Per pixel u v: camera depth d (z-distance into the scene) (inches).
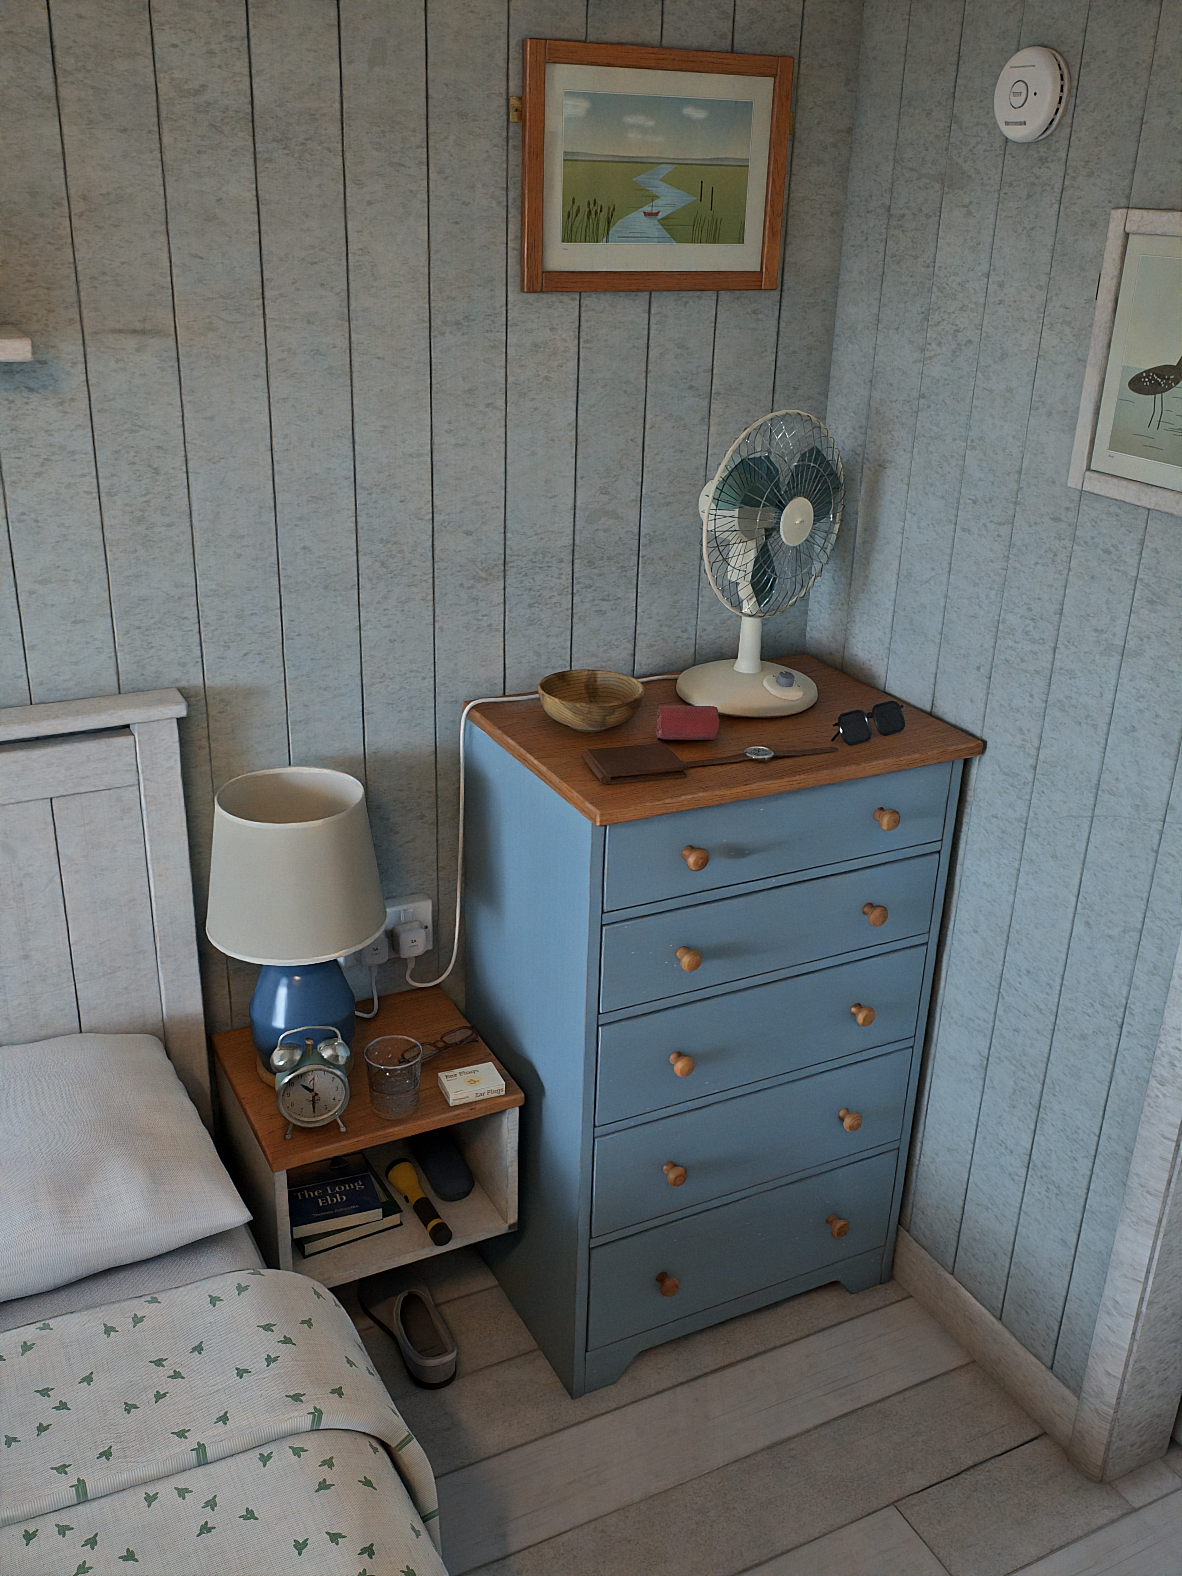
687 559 87.16
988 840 80.91
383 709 81.62
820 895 79.09
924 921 83.68
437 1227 81.07
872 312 82.61
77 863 74.74
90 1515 52.77
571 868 73.25
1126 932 72.78
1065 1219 80.19
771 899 77.54
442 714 83.44
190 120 66.17
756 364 84.36
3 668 71.34
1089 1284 79.30
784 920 78.55
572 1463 81.08
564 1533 77.15
